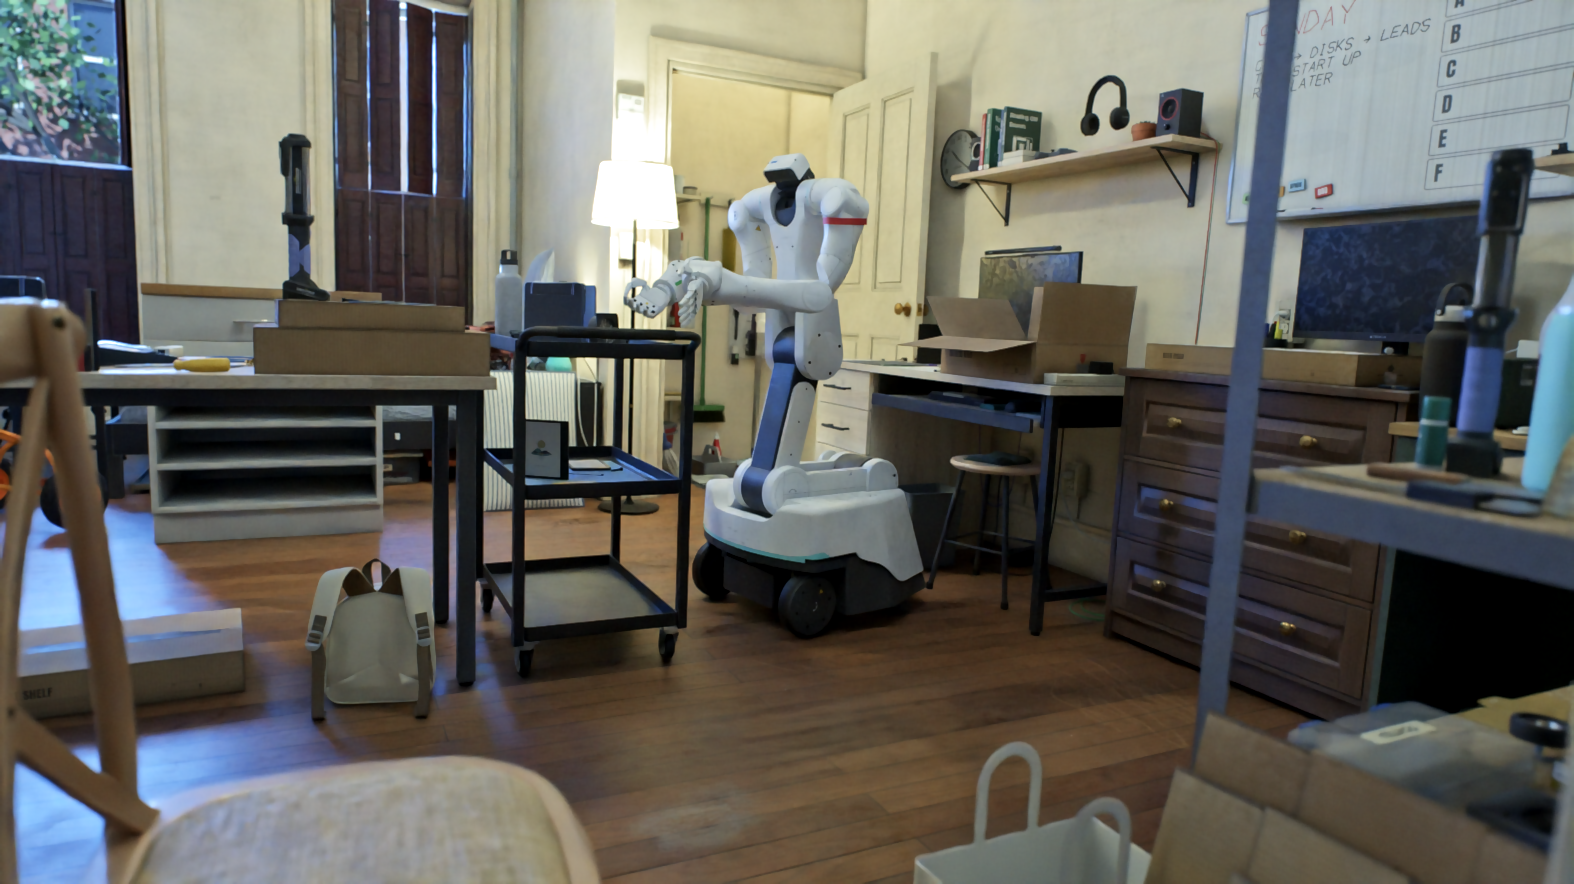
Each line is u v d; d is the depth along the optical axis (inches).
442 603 106.31
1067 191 141.63
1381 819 34.03
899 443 144.85
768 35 182.73
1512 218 39.17
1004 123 141.91
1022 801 72.13
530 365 206.85
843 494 113.65
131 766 32.23
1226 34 116.73
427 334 82.74
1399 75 97.94
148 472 182.55
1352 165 102.51
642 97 172.33
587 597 104.44
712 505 115.52
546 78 218.84
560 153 208.03
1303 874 35.49
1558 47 85.48
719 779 73.57
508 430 167.64
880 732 83.21
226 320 133.74
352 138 234.55
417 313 82.74
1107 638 111.28
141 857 30.38
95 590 31.05
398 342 81.80
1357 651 84.73
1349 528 34.94
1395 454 81.46
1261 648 93.35
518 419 86.90
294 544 138.20
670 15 174.00
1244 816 37.78
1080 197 139.27
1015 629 113.17
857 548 108.77
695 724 83.25
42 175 209.36
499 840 30.52
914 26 176.40
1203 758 39.84
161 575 120.38
